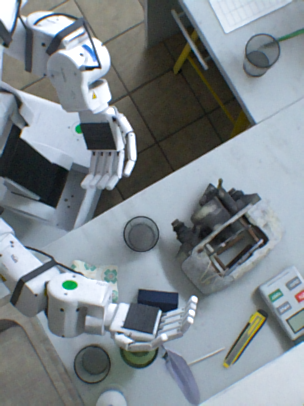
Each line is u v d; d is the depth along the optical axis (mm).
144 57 2514
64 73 1240
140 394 1493
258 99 1574
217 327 1512
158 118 2488
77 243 1530
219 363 1502
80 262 1506
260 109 1571
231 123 2488
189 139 2480
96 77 1278
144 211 1541
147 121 2486
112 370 1498
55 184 1905
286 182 1552
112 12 2533
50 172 1852
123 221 1537
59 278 1280
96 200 2171
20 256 1324
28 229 2055
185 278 1524
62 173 1918
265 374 1011
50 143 2087
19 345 1669
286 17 1598
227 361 1492
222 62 1584
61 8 2532
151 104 2494
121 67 2509
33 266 1325
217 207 1472
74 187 2234
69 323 1265
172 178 1550
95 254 1528
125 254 1529
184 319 1238
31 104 2101
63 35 1231
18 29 1283
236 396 1006
